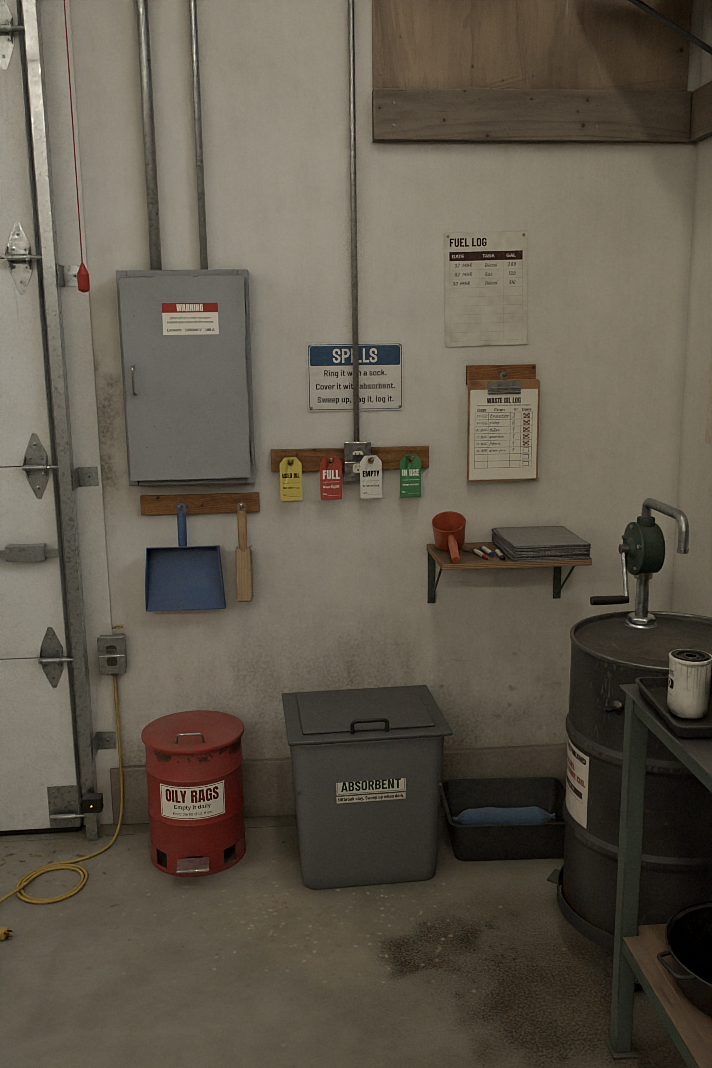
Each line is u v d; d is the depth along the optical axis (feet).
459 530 9.658
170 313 9.085
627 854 6.697
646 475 10.280
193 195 9.300
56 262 9.022
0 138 8.858
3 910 8.921
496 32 9.222
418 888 9.186
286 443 9.865
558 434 10.103
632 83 9.429
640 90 9.449
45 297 9.003
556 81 9.361
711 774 5.244
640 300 9.896
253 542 10.043
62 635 9.852
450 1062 6.984
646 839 7.427
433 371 9.852
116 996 7.733
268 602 10.188
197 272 9.134
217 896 9.099
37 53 8.580
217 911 8.861
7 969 8.084
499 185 9.539
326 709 9.411
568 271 9.770
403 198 9.482
